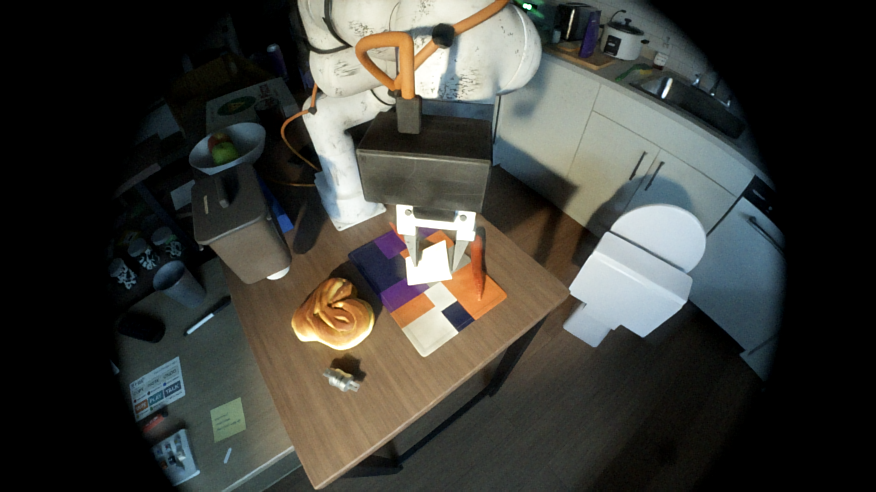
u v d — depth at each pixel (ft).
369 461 2.142
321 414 1.550
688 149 3.809
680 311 5.250
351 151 1.985
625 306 3.653
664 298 3.182
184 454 1.715
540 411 4.323
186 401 1.966
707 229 4.130
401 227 0.908
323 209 2.441
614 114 4.444
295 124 3.259
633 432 4.103
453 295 1.965
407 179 0.485
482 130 0.507
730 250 3.986
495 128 6.654
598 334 4.695
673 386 4.466
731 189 3.564
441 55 0.589
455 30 0.540
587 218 5.997
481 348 1.767
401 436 4.135
